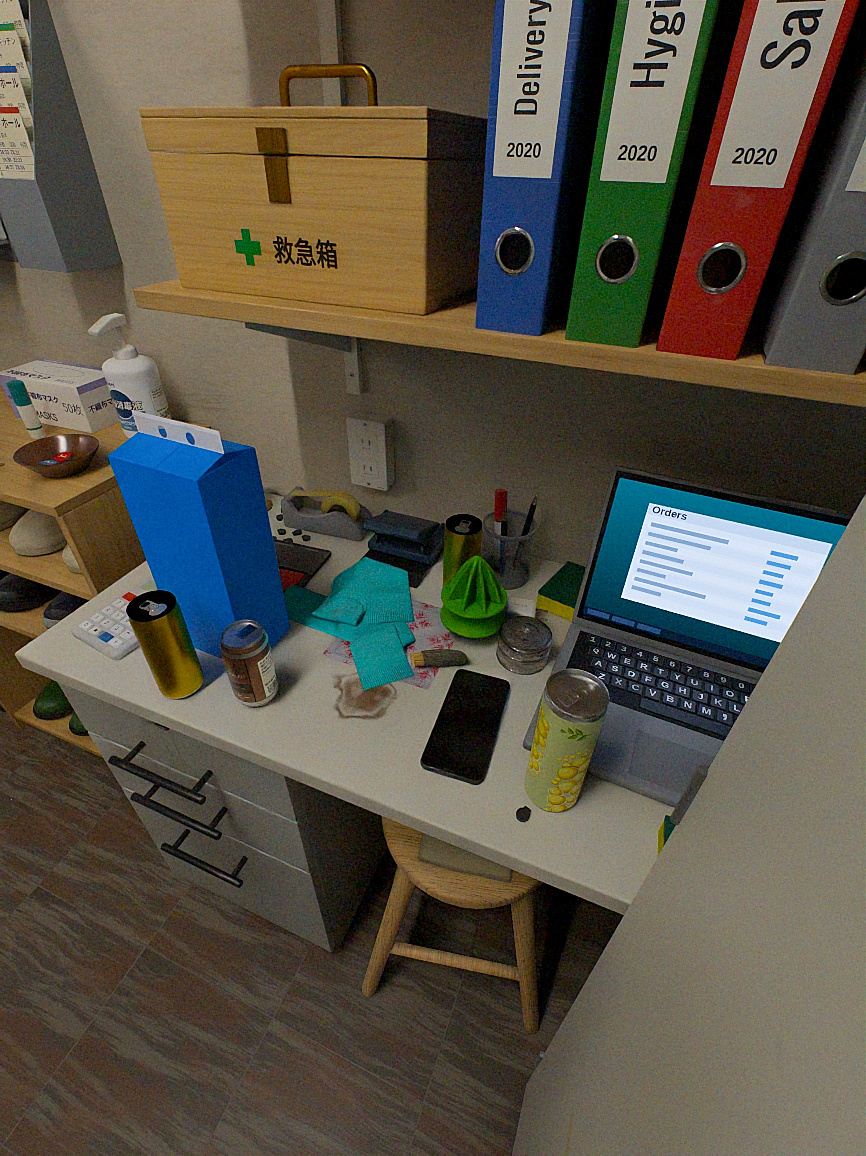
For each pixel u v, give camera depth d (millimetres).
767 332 442
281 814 743
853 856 159
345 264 526
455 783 587
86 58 740
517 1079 938
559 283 501
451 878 768
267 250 548
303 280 552
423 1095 919
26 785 1348
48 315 1033
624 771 585
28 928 1101
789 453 690
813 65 329
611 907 512
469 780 582
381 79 629
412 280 511
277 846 819
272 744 620
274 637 739
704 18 335
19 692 1448
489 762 608
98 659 717
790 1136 153
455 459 878
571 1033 576
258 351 902
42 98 739
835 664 203
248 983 1038
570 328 463
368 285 530
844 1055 140
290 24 632
